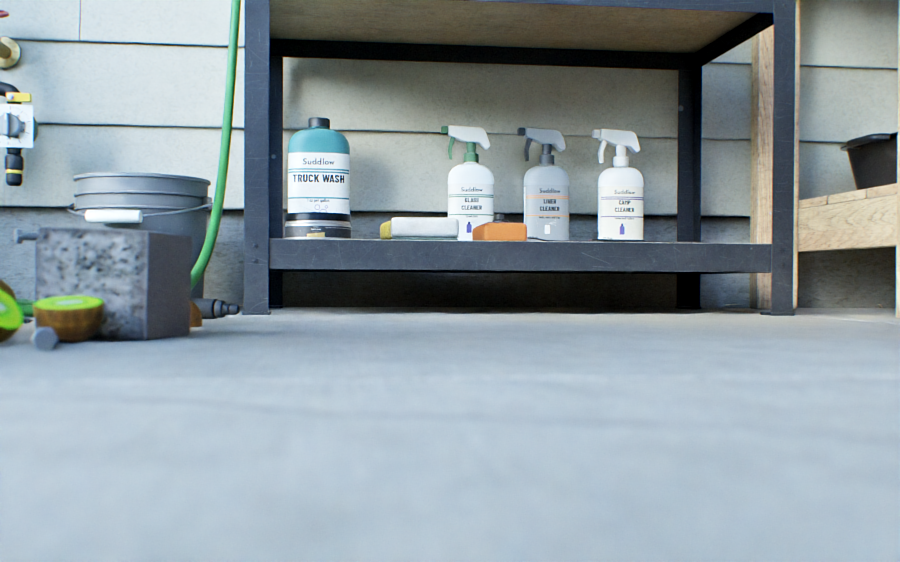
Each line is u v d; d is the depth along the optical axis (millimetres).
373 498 240
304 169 1885
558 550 194
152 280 869
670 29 1874
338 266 1542
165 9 1972
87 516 220
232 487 252
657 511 228
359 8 1740
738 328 1159
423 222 1648
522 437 335
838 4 2153
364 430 349
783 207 1629
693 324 1266
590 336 970
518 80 2066
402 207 2031
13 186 1938
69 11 1948
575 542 200
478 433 344
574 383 516
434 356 699
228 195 1989
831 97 2151
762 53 2031
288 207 1903
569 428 357
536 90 2069
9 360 646
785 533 208
